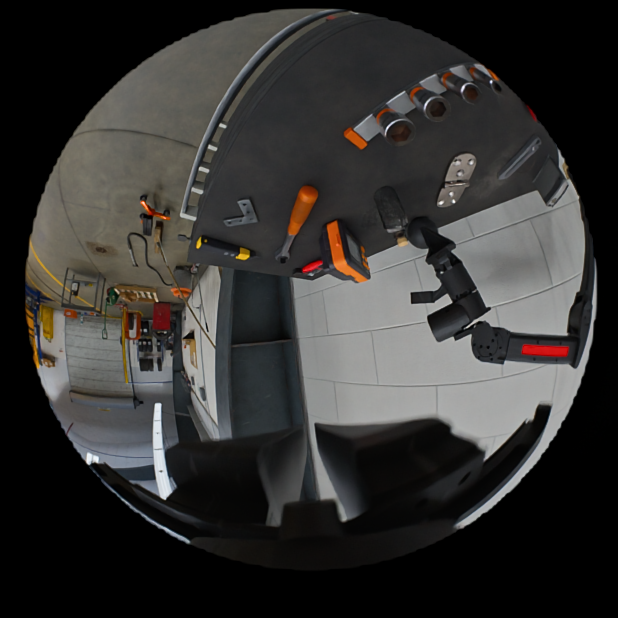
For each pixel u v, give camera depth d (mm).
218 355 690
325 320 757
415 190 250
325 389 714
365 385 584
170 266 2364
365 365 597
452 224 423
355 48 53
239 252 377
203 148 208
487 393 296
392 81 85
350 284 683
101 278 2075
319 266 486
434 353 436
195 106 531
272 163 190
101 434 2862
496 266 328
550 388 130
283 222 320
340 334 693
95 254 1400
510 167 136
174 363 5157
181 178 1008
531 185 152
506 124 70
